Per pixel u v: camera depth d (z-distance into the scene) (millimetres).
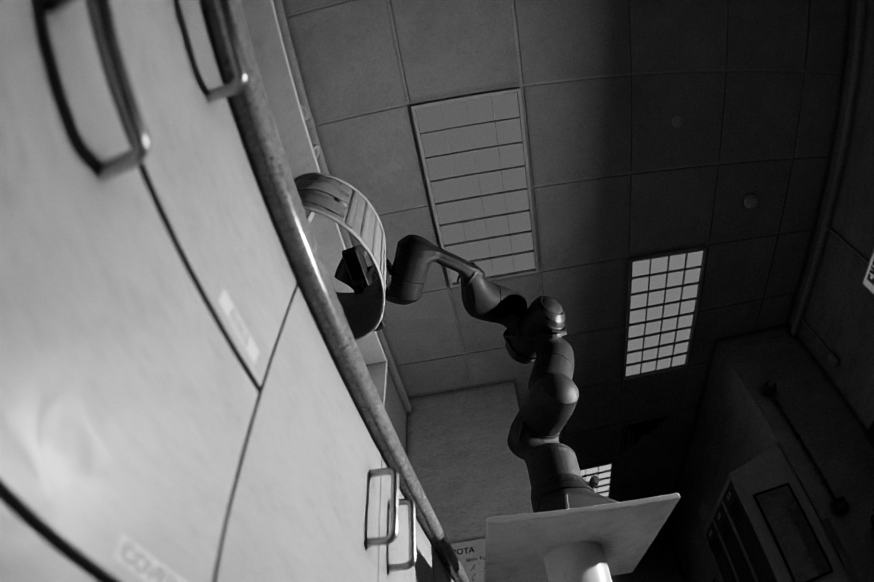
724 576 3069
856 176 2640
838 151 2716
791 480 2761
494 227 2911
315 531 376
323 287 473
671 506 789
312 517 378
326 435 456
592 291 3326
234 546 252
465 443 3346
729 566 2973
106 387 176
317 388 458
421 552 739
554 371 1180
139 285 213
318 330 491
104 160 186
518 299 1373
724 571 3066
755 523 2589
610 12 2189
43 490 121
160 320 229
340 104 2313
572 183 2796
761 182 2937
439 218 2822
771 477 2811
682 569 5397
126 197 205
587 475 4802
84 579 127
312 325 475
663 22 2240
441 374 3626
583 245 3080
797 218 3157
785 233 3237
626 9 2190
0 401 108
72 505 135
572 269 3186
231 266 322
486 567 842
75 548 129
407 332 3328
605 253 3141
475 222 2872
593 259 3158
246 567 257
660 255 3173
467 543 2736
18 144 122
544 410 1040
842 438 2894
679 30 2273
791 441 2968
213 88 308
